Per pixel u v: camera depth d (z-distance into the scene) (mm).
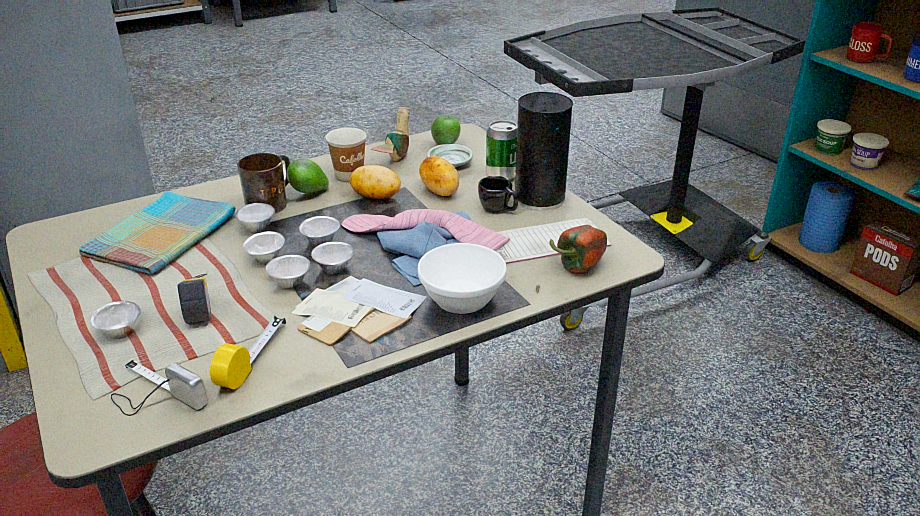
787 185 2693
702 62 2290
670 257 2776
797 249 2687
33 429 1461
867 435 2076
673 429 2095
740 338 2407
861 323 2467
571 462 2002
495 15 5115
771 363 2312
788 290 2612
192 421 1085
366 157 1751
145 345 1217
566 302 1311
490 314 1279
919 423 2112
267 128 3676
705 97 3558
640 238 2879
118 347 1213
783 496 1912
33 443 1431
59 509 1311
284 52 4537
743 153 3452
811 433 2083
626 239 1469
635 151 3470
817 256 2651
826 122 2534
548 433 2084
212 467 1990
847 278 2545
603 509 1881
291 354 1201
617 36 2484
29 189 2188
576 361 2321
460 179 1665
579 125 3698
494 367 2300
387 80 4174
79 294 1327
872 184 2367
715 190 3177
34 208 2218
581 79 2175
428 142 1814
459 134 1750
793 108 2522
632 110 3842
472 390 2220
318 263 1365
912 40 2407
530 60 2253
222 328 1251
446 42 4677
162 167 3351
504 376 2268
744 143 3468
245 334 1238
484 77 4208
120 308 1256
